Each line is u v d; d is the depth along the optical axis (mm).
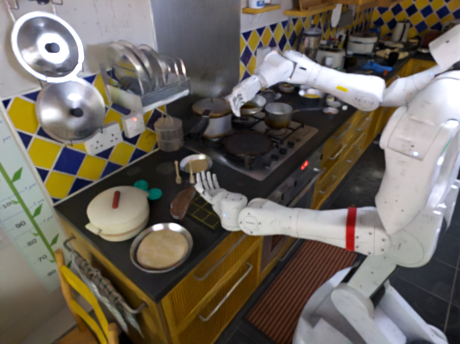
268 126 1504
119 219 915
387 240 655
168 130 1253
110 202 969
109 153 1232
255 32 1713
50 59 883
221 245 1055
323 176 1878
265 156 1364
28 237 1097
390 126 558
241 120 1655
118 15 1052
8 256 1065
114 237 944
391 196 606
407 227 811
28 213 1063
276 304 1722
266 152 1298
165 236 970
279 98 1929
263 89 2028
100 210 943
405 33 2977
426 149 525
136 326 1035
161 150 1435
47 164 1043
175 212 1053
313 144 1456
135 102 1036
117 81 1137
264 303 1728
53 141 1031
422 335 1140
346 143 2025
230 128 1451
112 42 975
